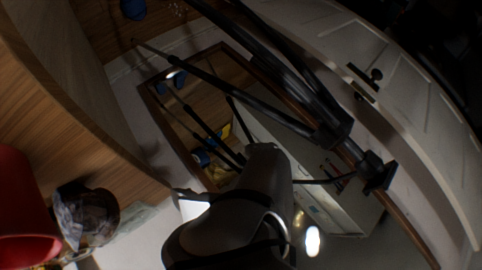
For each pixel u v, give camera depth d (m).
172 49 0.865
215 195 0.155
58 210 0.151
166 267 0.059
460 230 0.385
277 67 0.287
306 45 0.703
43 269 0.171
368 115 0.716
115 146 0.238
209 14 0.307
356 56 0.716
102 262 0.393
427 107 0.608
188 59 0.790
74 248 0.150
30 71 0.085
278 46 0.422
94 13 0.576
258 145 0.231
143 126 0.646
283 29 0.748
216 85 0.470
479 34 1.048
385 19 1.626
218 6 1.018
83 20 0.559
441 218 0.449
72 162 0.172
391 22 1.581
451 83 1.253
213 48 0.833
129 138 0.492
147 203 0.407
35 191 0.096
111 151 0.215
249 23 1.006
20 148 0.104
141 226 0.474
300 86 0.282
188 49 0.866
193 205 0.147
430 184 0.542
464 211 0.319
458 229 0.392
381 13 1.810
